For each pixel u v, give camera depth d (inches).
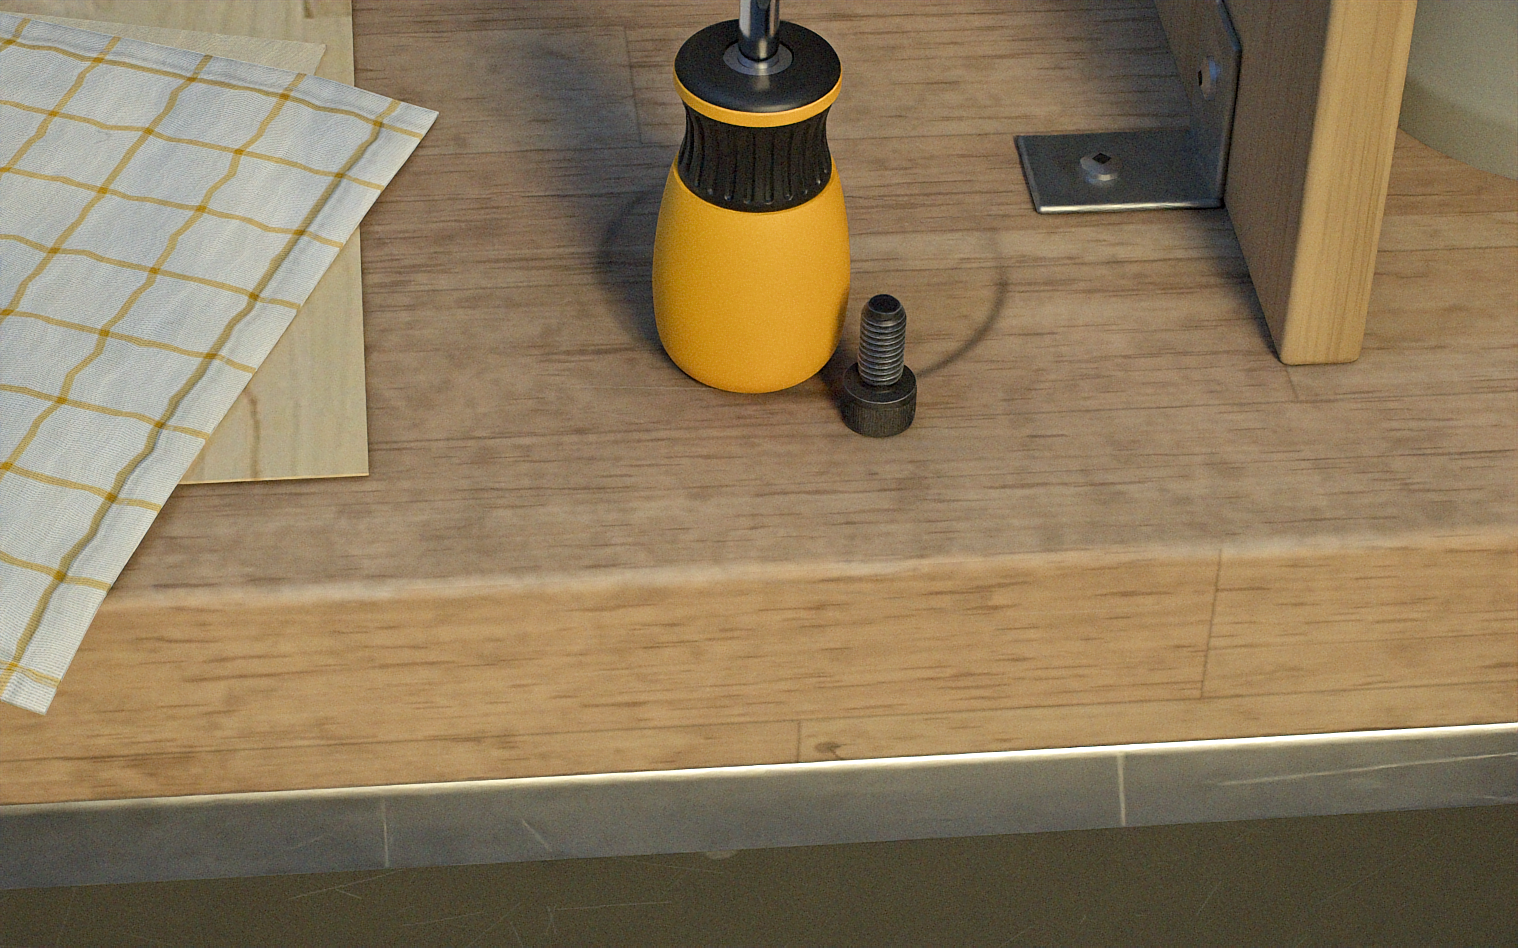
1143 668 24.30
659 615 23.55
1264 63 25.15
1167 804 25.50
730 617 23.63
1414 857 27.75
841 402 24.51
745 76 23.46
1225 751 25.29
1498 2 26.95
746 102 23.29
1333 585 24.01
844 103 27.53
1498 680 24.72
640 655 23.75
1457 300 25.83
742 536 23.66
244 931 26.93
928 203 26.56
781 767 24.97
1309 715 24.74
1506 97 26.76
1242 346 25.35
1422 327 25.58
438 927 27.12
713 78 23.44
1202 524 23.87
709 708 24.11
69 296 25.19
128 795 24.07
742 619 23.65
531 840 25.07
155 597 23.08
